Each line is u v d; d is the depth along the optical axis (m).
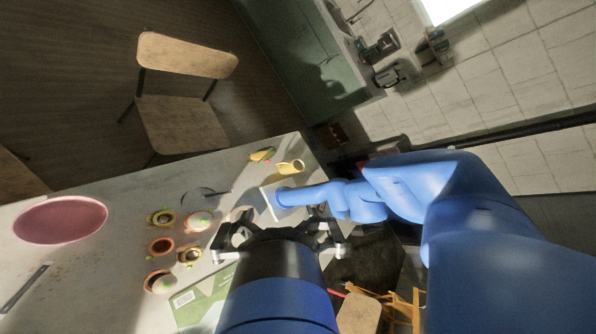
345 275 2.000
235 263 0.612
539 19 1.461
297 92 2.310
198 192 0.617
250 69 2.127
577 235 1.879
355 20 2.111
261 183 0.792
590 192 1.703
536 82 1.603
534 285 0.063
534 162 1.821
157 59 0.692
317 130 2.559
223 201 0.661
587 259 0.075
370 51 1.879
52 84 1.020
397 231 3.025
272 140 0.922
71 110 1.034
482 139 1.711
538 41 1.507
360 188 0.484
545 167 1.795
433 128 2.152
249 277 0.132
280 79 2.433
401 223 2.921
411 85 2.066
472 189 0.201
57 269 0.387
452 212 0.182
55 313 0.368
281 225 0.786
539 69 1.565
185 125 0.961
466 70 1.802
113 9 1.365
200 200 0.612
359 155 2.164
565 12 1.388
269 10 2.055
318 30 1.872
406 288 2.497
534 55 1.548
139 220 0.497
